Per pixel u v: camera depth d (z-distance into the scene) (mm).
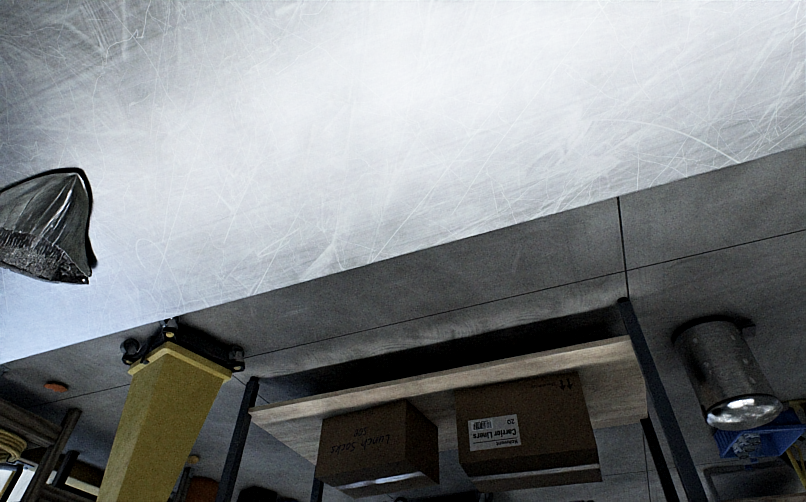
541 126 290
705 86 270
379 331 2013
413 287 1801
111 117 289
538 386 1883
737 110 281
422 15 244
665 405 1519
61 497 2394
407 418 2007
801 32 248
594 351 1769
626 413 2132
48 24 250
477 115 285
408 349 2111
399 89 274
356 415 2126
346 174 318
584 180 319
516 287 1794
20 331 456
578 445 1690
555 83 270
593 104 279
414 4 241
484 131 293
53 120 291
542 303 1863
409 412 2041
